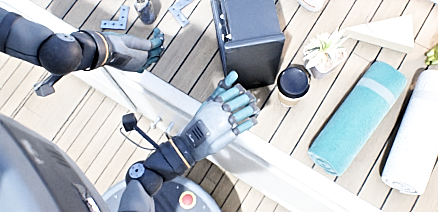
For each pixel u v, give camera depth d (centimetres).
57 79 73.7
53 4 109.0
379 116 89.0
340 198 92.2
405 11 102.5
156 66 102.6
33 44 64.4
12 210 32.2
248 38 78.1
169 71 102.0
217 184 153.8
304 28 102.9
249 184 145.7
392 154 87.6
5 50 64.7
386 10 102.9
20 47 64.0
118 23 105.9
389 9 102.9
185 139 75.0
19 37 63.5
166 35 104.6
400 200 90.8
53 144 52.3
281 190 117.4
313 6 101.3
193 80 101.0
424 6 102.5
